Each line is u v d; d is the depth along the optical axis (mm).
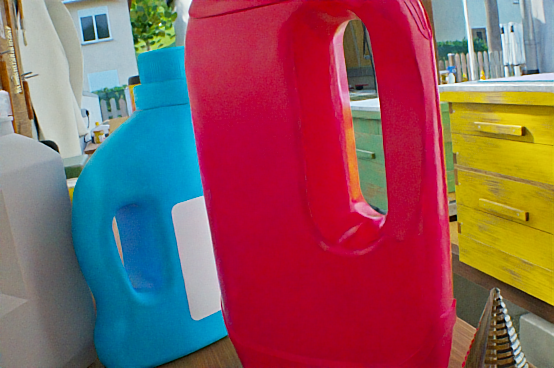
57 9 1923
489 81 1613
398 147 270
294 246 299
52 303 359
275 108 284
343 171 304
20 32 1724
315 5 261
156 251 382
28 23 1761
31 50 1776
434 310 280
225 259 333
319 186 293
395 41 254
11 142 347
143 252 394
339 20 281
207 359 391
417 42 254
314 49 283
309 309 304
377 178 2396
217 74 301
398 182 272
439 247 277
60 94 1871
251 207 308
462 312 2063
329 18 277
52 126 1856
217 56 298
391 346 284
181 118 386
